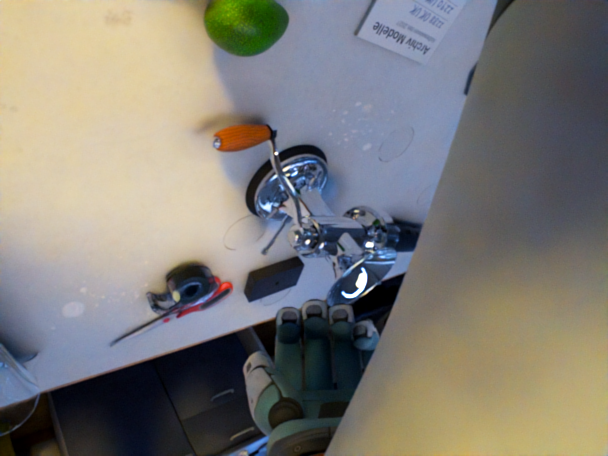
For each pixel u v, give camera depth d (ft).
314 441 0.500
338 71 1.652
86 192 1.402
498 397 0.190
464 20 1.830
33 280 1.536
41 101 1.101
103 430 6.259
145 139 1.389
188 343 2.593
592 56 0.191
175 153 1.504
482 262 0.214
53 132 1.185
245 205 1.939
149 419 6.650
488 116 0.240
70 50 1.052
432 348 0.225
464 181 0.244
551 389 0.178
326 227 1.675
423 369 0.225
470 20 1.852
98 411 6.432
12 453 6.471
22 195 1.267
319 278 2.957
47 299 1.649
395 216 2.916
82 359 2.087
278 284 2.511
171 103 1.347
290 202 1.854
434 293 0.237
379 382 0.256
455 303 0.221
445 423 0.204
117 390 6.788
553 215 0.191
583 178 0.185
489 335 0.200
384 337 0.280
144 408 6.747
